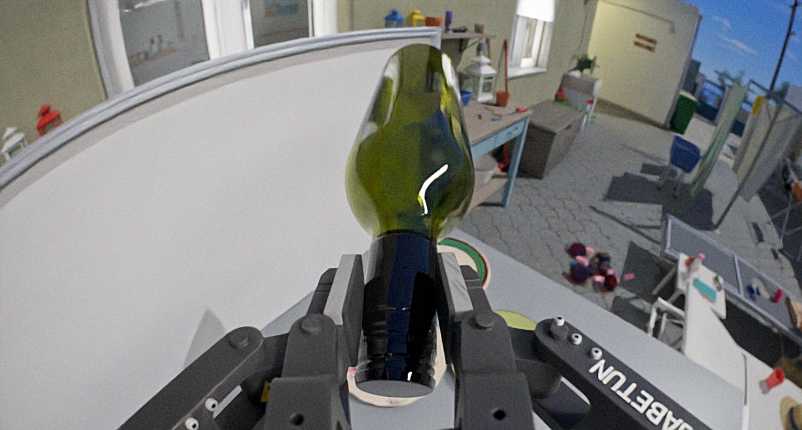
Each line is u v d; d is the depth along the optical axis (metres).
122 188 0.317
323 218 0.730
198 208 0.449
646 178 3.378
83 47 0.429
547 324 0.075
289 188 0.605
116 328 0.368
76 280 0.283
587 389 0.058
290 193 0.613
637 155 3.946
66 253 0.259
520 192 2.787
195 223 0.455
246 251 0.579
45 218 0.215
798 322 1.213
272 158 0.537
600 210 2.688
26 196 0.179
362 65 0.595
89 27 0.448
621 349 0.718
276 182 0.570
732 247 2.455
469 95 1.892
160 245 0.409
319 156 0.631
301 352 0.065
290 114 0.522
